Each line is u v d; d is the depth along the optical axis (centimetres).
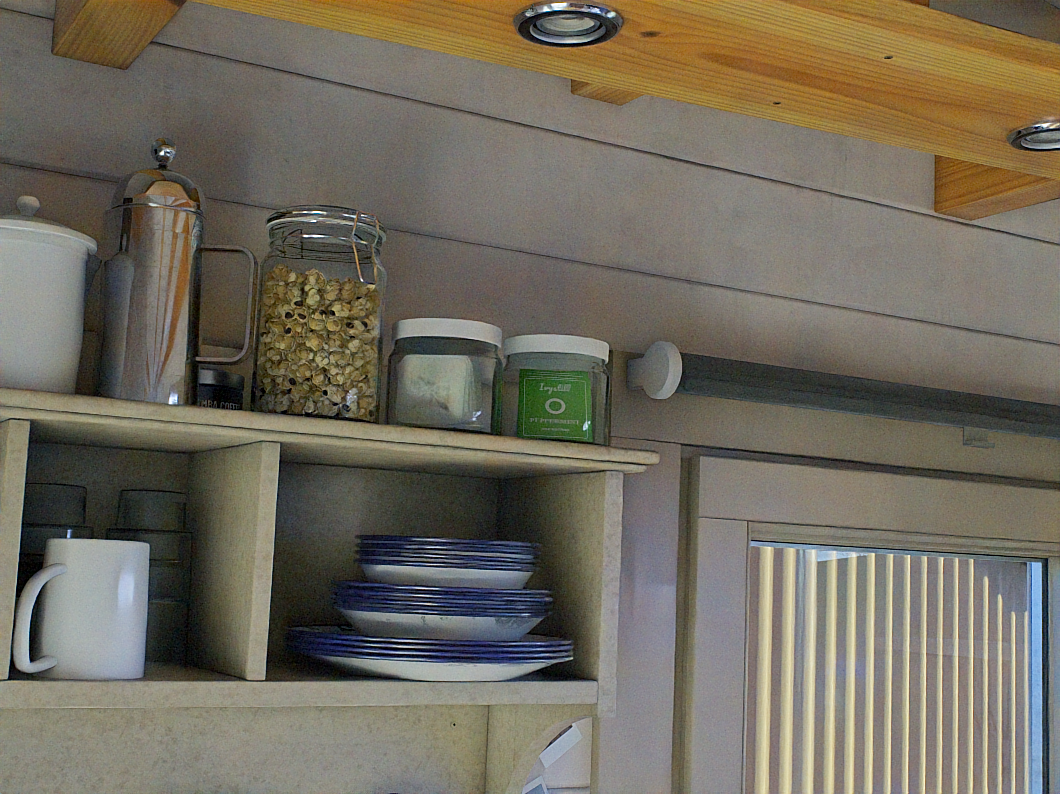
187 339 113.8
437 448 118.9
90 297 128.6
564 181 155.7
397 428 116.4
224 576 118.0
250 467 115.0
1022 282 191.2
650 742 152.4
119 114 131.6
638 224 160.2
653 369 150.7
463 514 144.1
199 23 136.2
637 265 159.6
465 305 148.0
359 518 138.4
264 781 131.2
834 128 138.4
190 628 124.8
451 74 149.7
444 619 117.3
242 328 135.6
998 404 173.5
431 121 148.0
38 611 108.0
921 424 176.8
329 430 113.4
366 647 114.6
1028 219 193.1
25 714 121.3
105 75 131.2
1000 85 125.0
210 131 135.8
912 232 181.7
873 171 179.3
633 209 160.0
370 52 145.2
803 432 167.1
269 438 111.9
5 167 126.0
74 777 122.8
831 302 173.9
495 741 141.8
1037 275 192.9
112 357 111.8
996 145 143.4
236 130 137.2
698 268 163.9
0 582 102.2
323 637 117.9
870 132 139.5
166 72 134.2
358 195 143.1
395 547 119.6
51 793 121.7
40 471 123.7
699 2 107.1
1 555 102.4
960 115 133.7
